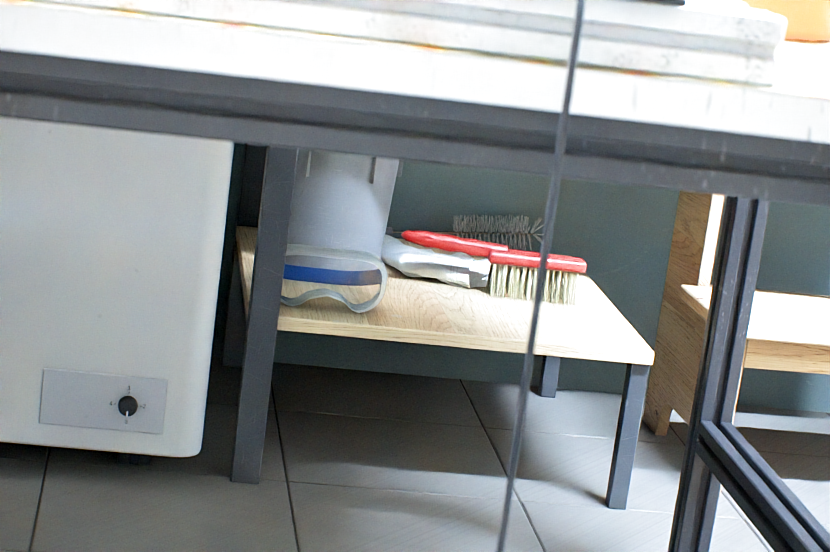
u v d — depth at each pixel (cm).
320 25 105.2
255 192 285.9
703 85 107.4
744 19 108.0
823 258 304.0
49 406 231.5
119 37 102.9
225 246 292.0
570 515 245.8
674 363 279.5
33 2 103.0
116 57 103.1
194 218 228.4
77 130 224.3
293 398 280.0
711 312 216.6
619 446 248.4
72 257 227.8
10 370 230.0
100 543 215.9
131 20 102.8
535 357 302.1
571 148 109.2
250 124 105.8
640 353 244.6
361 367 299.0
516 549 231.4
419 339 240.7
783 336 253.5
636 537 241.0
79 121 104.7
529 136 108.8
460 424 278.3
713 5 110.7
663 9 107.3
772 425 298.7
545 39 106.9
